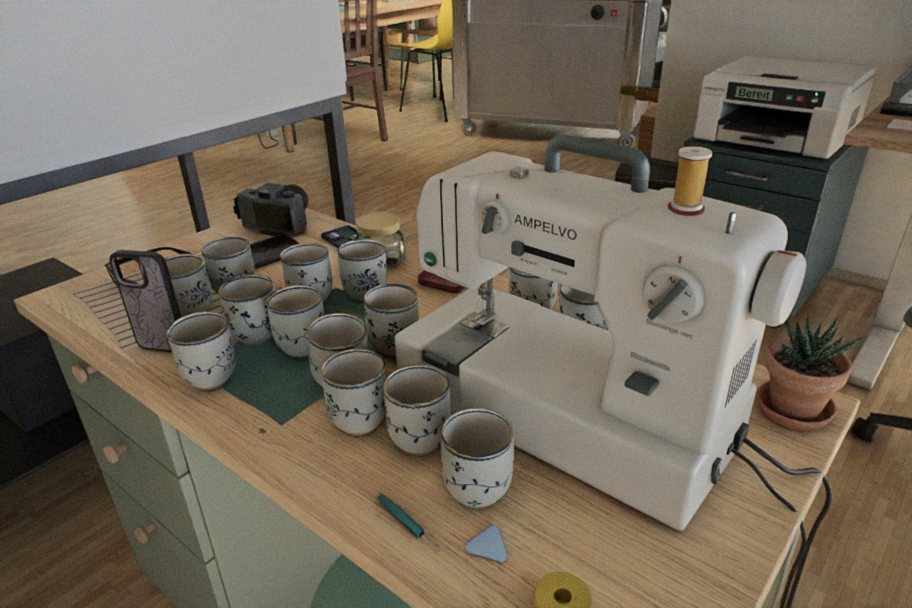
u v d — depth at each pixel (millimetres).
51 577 1522
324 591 945
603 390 714
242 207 1281
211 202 3479
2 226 3262
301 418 819
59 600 1471
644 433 654
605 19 3724
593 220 610
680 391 613
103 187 3706
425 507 691
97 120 1319
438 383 766
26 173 1257
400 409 711
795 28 2361
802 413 772
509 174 703
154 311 920
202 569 1121
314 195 3532
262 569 1208
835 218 2289
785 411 782
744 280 537
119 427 1094
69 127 1284
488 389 745
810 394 750
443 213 719
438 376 761
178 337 869
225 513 1095
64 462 1838
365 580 958
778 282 546
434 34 5150
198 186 2453
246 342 957
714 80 2085
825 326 2317
